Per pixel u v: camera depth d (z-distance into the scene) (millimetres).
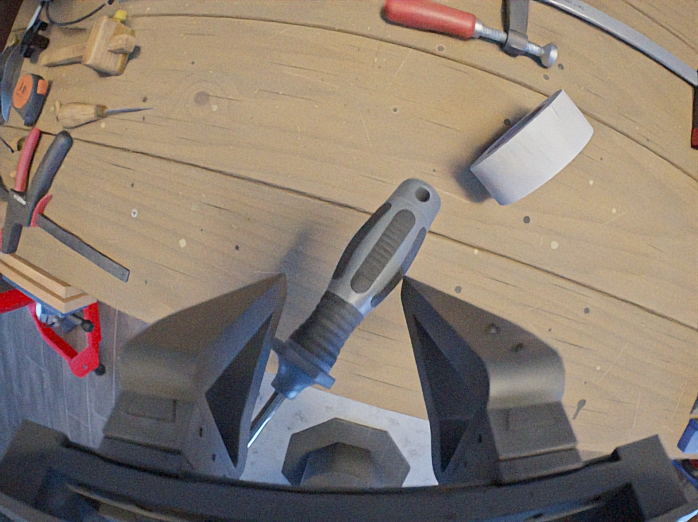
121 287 386
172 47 338
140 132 356
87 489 55
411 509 54
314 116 335
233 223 359
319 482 488
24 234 399
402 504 55
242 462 100
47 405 1464
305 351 128
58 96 363
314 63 327
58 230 375
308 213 349
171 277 376
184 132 351
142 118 354
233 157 349
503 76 310
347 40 320
